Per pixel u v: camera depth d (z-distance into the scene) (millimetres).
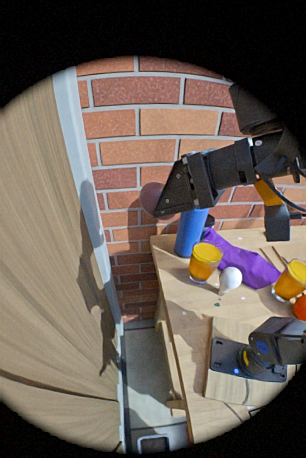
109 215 614
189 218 477
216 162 211
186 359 380
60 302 268
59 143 307
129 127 423
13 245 163
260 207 642
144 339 1220
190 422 294
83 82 338
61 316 266
